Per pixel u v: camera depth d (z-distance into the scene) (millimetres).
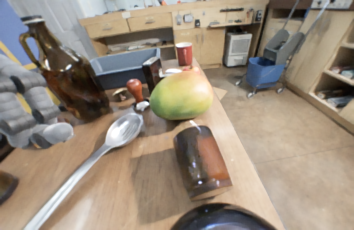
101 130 333
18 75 126
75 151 286
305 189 755
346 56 1078
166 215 181
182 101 260
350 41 984
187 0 3852
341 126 1085
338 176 783
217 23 1698
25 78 129
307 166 861
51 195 213
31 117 131
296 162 893
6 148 1144
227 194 195
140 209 189
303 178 805
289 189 768
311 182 780
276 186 792
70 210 193
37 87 139
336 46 1021
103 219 182
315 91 1346
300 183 785
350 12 887
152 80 392
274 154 964
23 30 563
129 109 393
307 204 695
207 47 2018
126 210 189
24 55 572
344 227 597
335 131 1052
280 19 1547
